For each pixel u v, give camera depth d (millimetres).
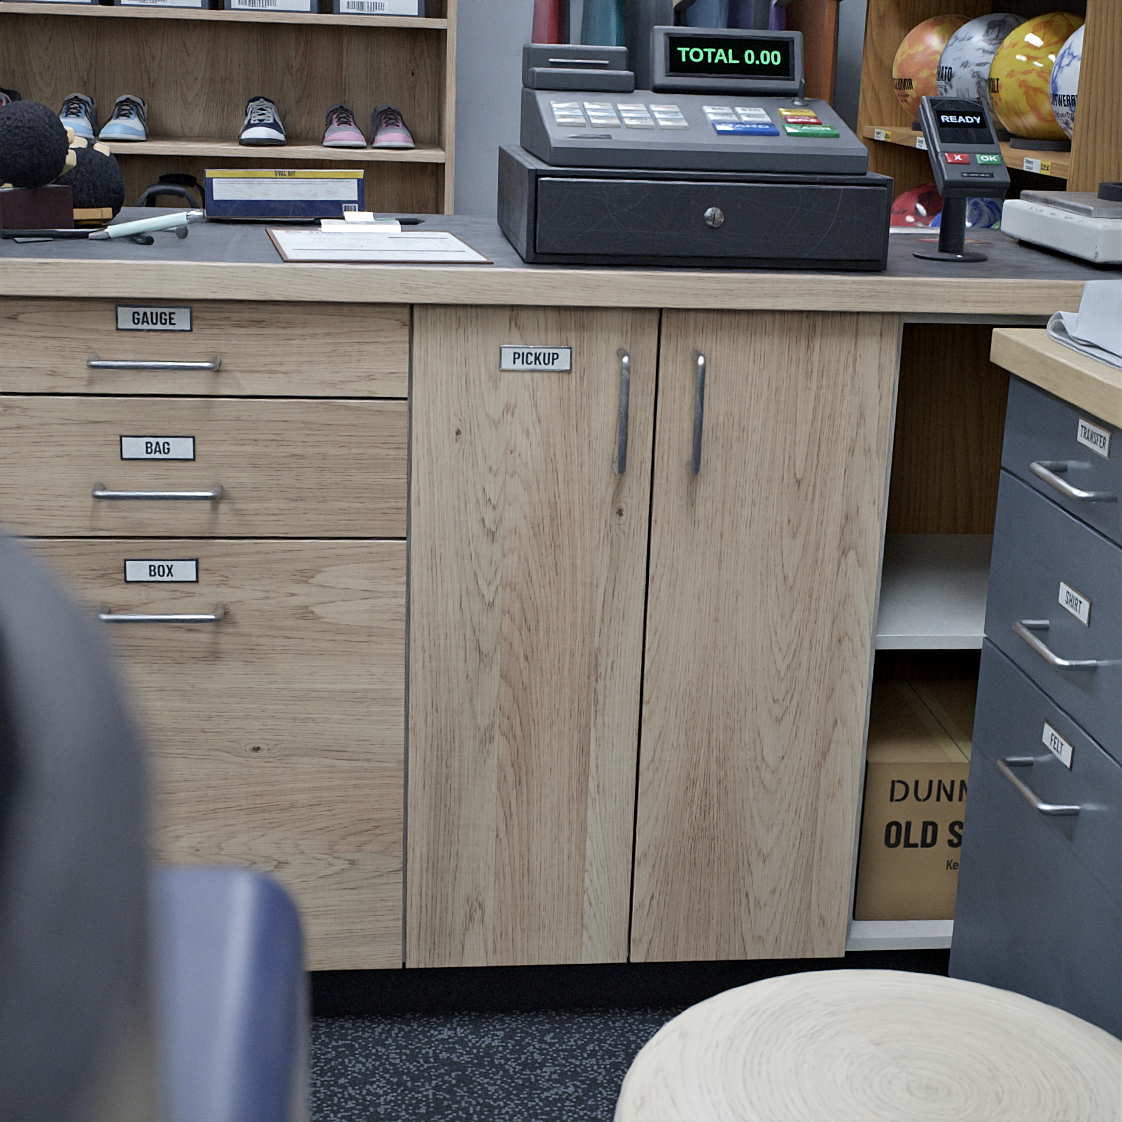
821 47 3753
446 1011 2301
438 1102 2107
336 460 2015
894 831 2295
